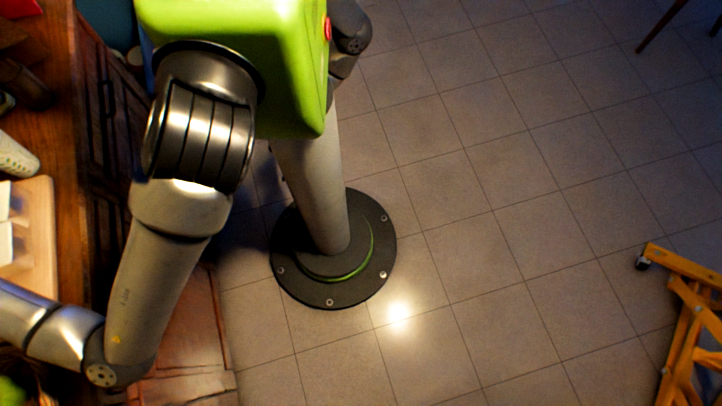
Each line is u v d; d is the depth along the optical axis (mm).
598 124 1836
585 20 2052
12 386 613
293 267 1594
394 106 1903
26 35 852
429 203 1724
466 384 1468
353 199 1690
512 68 1961
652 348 1493
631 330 1518
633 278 1586
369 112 1895
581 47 1993
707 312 1266
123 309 474
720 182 1718
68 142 831
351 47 863
